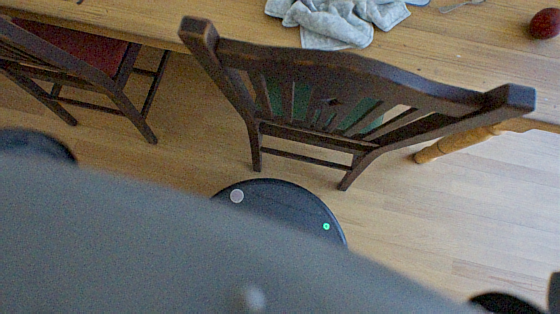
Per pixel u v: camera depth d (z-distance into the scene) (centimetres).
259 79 52.2
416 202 143.1
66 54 82.7
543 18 71.6
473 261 137.6
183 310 9.1
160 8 77.5
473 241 139.5
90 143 147.7
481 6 78.5
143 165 145.6
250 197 116.9
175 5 77.7
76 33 107.4
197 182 144.1
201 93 153.8
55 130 148.9
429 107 44.9
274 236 10.1
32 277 9.3
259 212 115.7
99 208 9.8
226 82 54.4
